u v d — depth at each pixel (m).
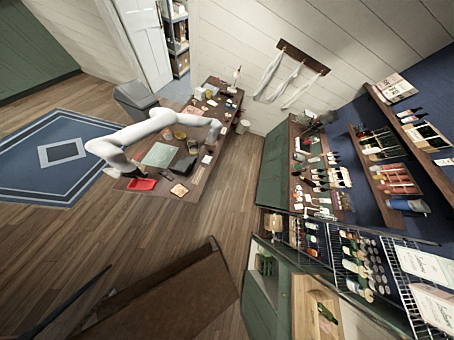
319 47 1.117
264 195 1.689
